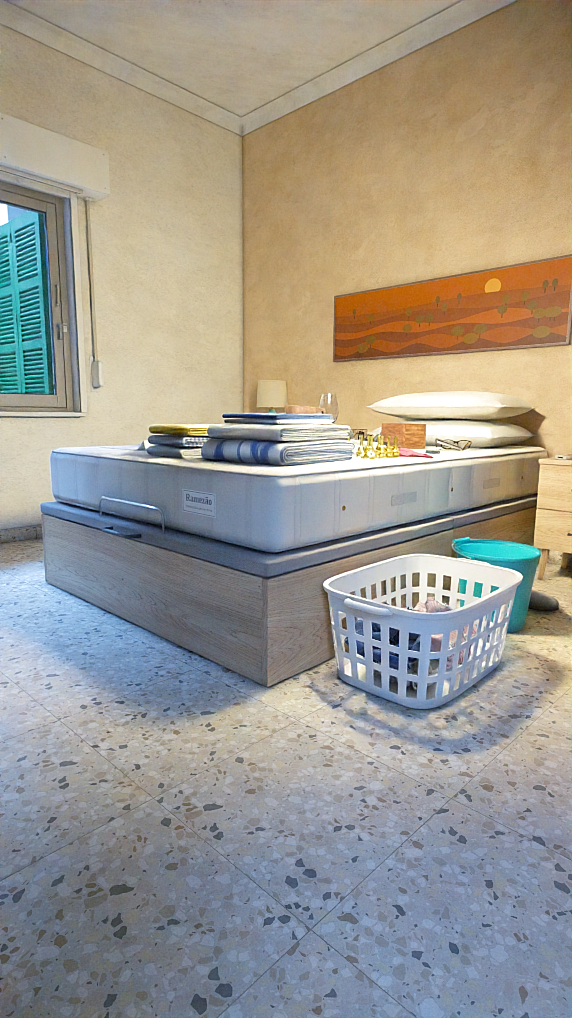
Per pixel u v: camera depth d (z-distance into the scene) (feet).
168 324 12.483
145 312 12.056
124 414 11.996
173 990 2.410
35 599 7.400
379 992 2.409
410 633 4.894
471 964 2.535
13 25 9.667
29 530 10.846
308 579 5.251
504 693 5.001
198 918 2.750
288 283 12.783
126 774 3.834
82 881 2.961
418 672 4.596
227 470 5.275
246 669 5.206
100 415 11.620
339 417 12.206
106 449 7.577
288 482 4.983
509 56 9.070
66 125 10.483
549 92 8.731
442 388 10.481
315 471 5.241
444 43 9.762
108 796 3.614
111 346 11.609
